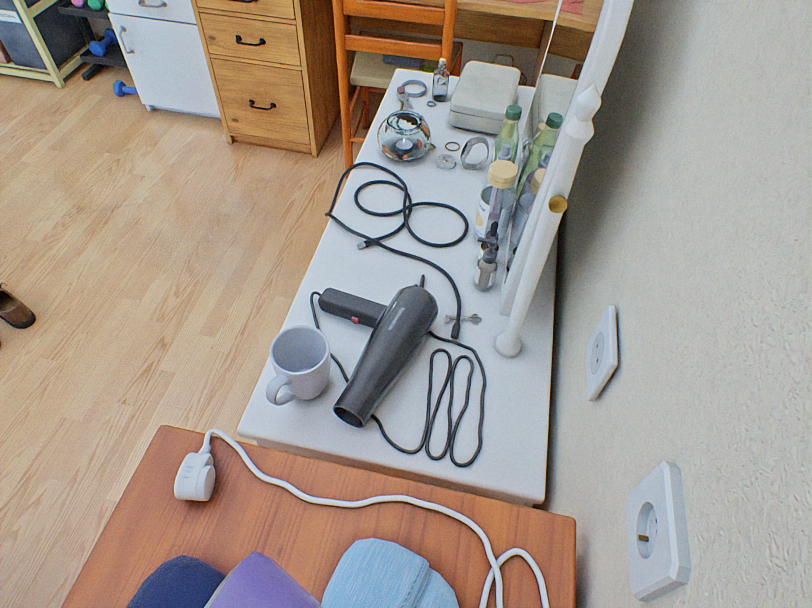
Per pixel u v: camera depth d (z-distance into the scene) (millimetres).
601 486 567
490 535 556
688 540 364
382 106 1334
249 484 581
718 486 340
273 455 602
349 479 588
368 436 790
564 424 787
